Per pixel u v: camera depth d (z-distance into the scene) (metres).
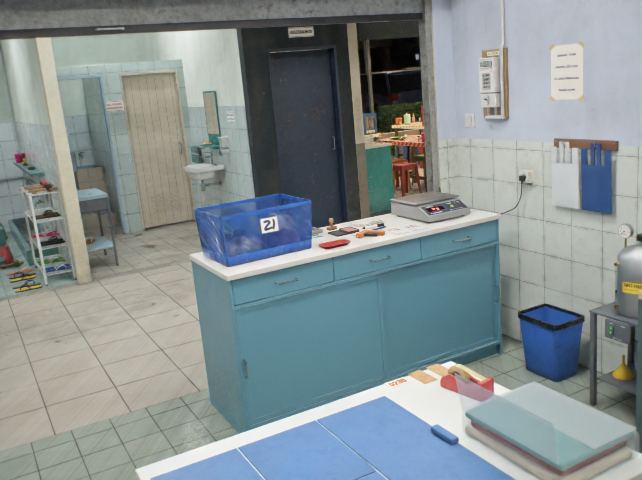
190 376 4.129
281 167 7.244
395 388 1.971
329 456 1.639
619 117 3.296
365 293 3.501
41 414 3.803
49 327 5.270
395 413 1.818
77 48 9.518
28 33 3.111
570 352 3.622
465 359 3.951
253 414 3.293
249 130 7.074
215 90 7.723
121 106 8.291
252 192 7.300
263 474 1.589
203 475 1.607
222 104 7.613
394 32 7.721
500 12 3.846
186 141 8.754
